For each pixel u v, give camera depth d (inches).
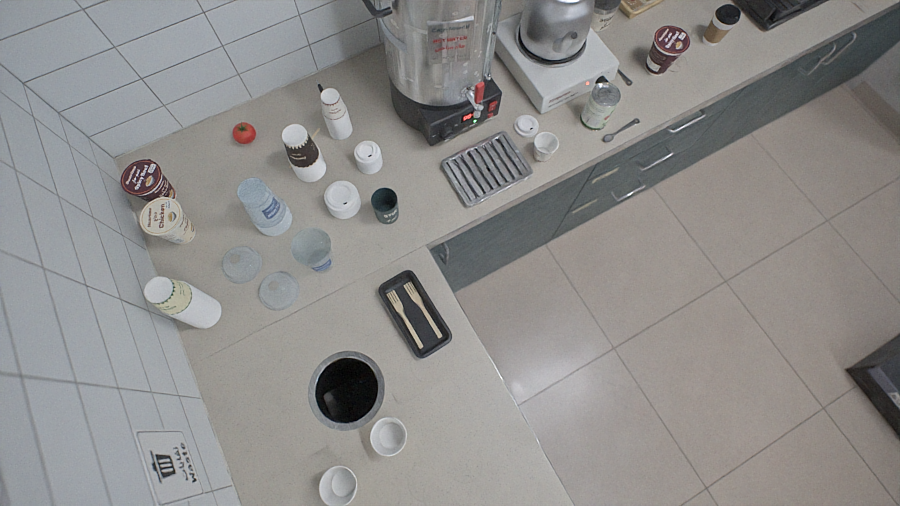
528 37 49.93
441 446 41.53
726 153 92.04
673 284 83.33
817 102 96.01
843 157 91.85
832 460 74.06
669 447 74.58
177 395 38.85
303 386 43.15
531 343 79.84
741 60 55.41
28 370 24.88
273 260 47.10
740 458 74.10
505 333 80.37
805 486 72.84
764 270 84.24
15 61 37.99
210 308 43.21
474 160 50.70
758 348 79.72
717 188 89.54
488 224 56.32
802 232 86.67
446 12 35.95
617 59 52.07
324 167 49.90
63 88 41.75
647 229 86.73
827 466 73.78
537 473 40.85
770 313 81.69
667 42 50.94
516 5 58.01
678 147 70.46
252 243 47.68
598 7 53.67
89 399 28.33
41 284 29.28
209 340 44.48
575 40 48.81
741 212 87.93
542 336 80.23
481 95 42.85
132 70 43.50
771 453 74.36
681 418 76.01
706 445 74.70
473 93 44.41
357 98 53.45
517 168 50.40
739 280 83.62
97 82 42.82
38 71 39.51
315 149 46.89
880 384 71.99
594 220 87.28
